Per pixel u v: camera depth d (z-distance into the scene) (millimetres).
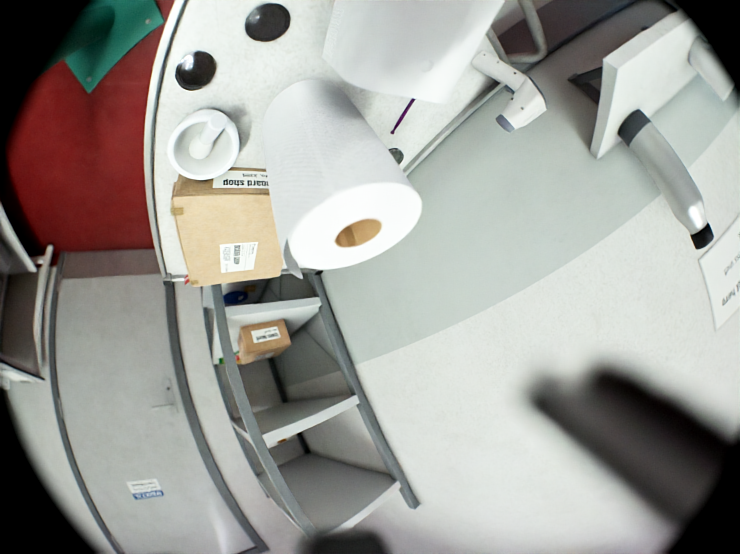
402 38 104
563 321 340
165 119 153
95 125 253
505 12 283
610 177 252
